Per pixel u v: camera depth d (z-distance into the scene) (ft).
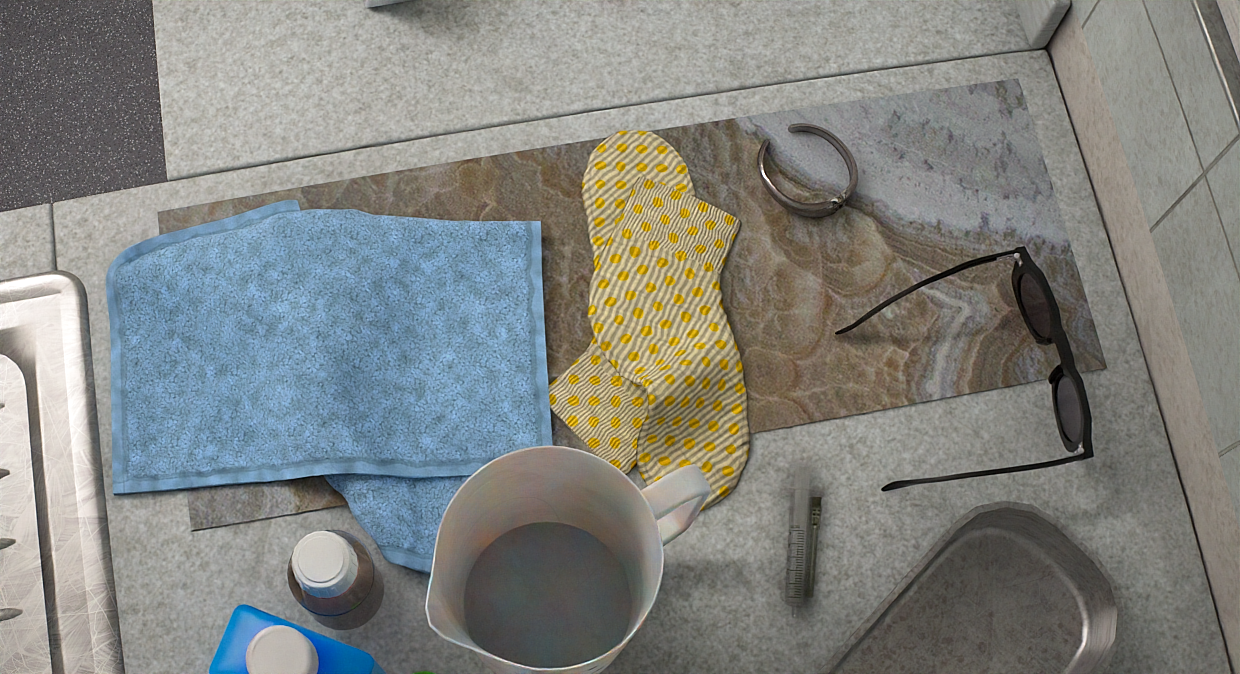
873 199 3.299
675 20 3.421
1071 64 3.348
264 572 2.995
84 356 3.104
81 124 6.507
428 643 2.966
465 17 3.401
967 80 3.407
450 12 3.403
